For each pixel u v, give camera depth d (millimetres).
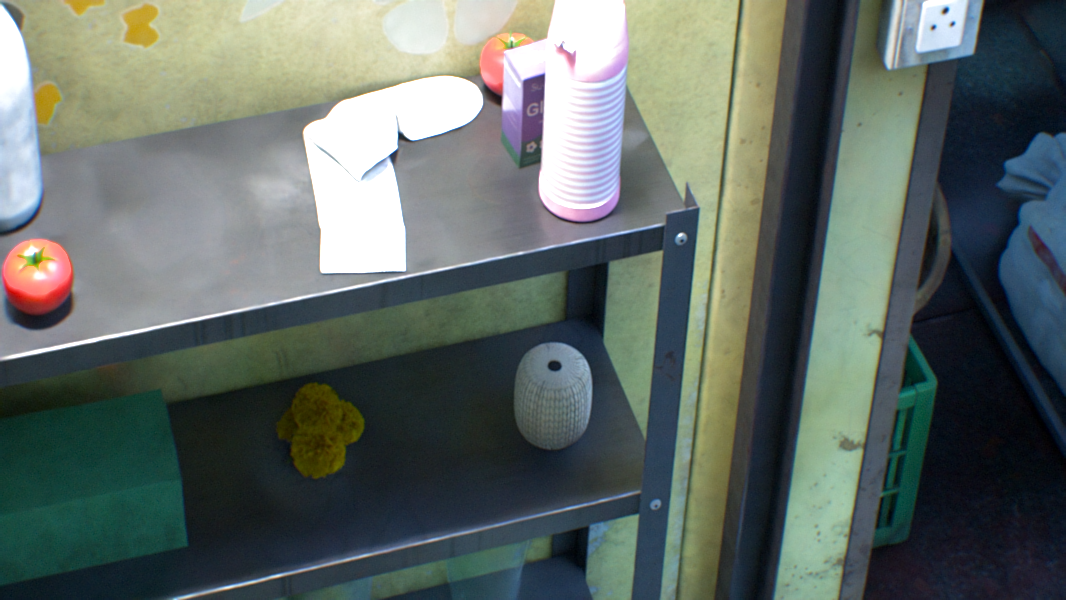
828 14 2321
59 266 1958
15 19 2036
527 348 2417
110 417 2216
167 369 2328
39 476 2162
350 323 2369
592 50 1978
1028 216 3511
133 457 2183
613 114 2026
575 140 2032
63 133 2124
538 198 2107
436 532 2246
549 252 2067
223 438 2316
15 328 1970
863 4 2333
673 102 2330
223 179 2107
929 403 3131
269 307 2003
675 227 2090
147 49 2099
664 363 2188
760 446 2669
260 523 2244
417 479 2290
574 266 2086
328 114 2173
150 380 2330
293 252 2046
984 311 3292
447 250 2056
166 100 2138
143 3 2068
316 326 2357
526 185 2118
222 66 2135
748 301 2530
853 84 2392
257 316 2004
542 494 2284
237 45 2127
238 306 1999
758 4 2290
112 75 2104
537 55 2095
